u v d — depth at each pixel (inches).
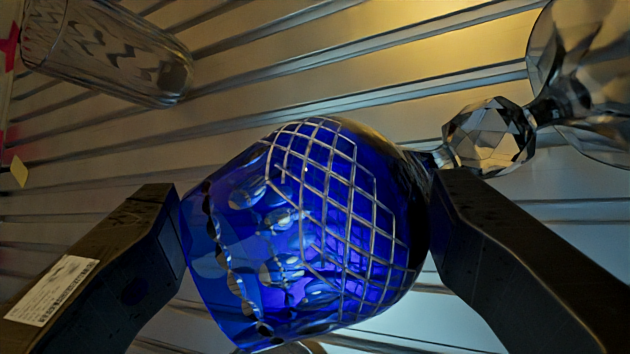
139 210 3.61
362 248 3.21
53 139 16.16
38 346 2.52
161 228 3.58
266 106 9.58
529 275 2.74
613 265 5.41
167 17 12.66
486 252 3.11
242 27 10.51
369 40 8.28
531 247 2.90
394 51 7.81
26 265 15.86
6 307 2.76
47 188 16.83
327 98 8.58
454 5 7.25
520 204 6.38
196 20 12.05
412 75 7.52
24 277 16.66
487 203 3.36
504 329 3.18
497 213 3.24
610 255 5.44
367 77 8.08
